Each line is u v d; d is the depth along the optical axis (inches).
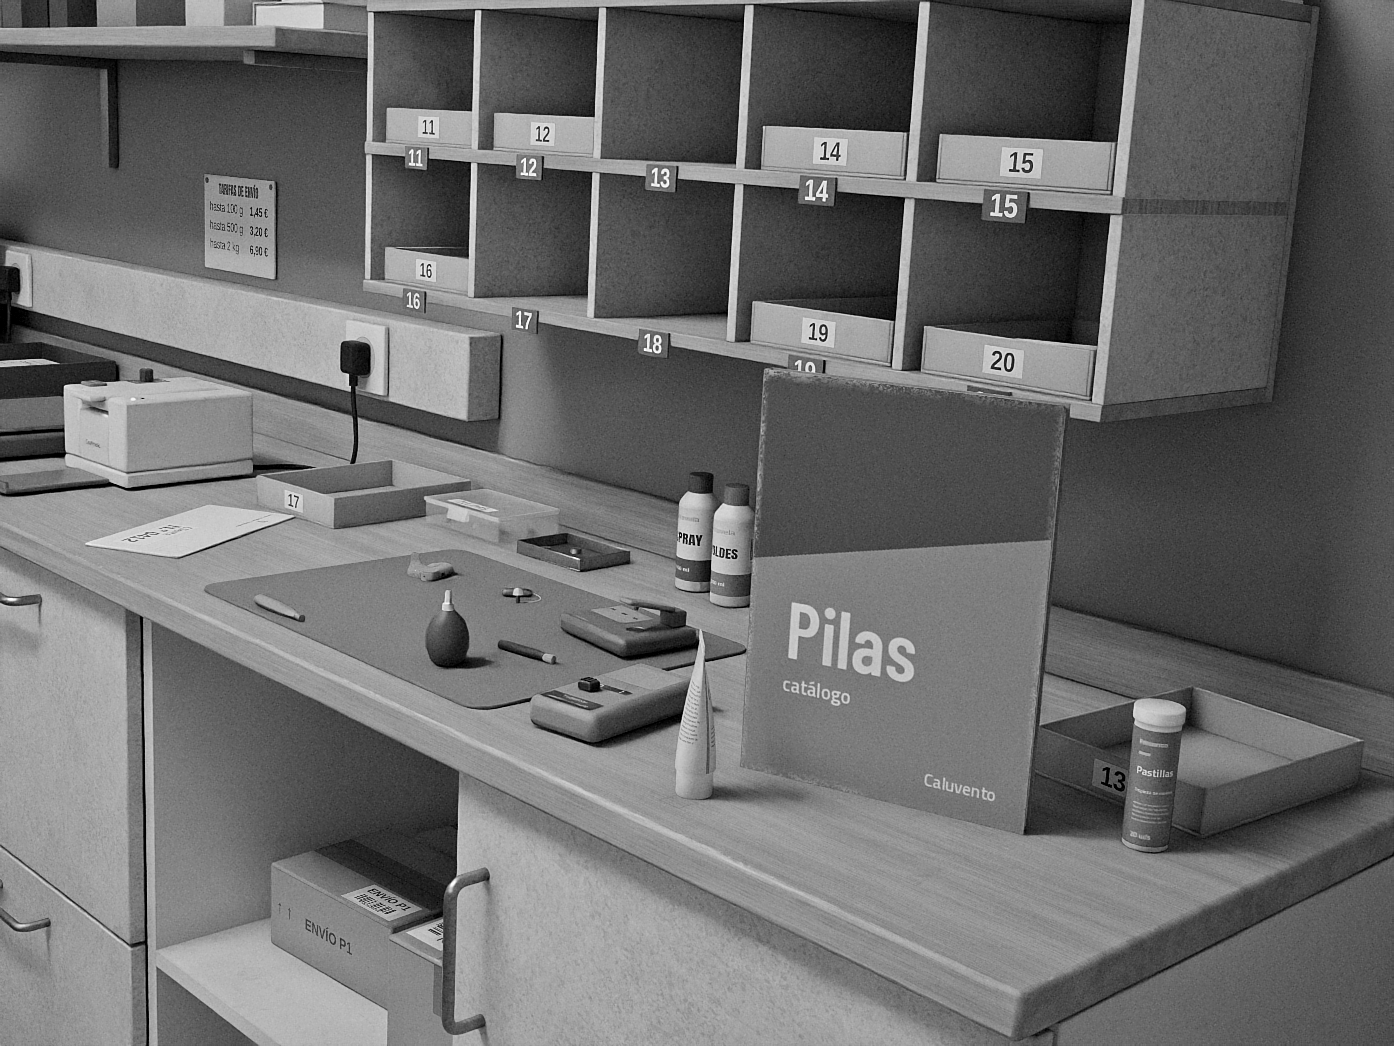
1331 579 53.59
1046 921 41.40
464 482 81.18
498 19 66.56
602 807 47.37
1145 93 46.74
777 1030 44.64
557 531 78.31
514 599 66.40
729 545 66.64
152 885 71.54
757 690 49.71
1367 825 48.48
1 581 77.55
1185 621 57.40
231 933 73.75
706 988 46.44
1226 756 53.10
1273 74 50.80
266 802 74.24
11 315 121.45
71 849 75.24
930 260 53.12
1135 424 57.95
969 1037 40.06
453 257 69.43
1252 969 44.90
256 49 74.78
